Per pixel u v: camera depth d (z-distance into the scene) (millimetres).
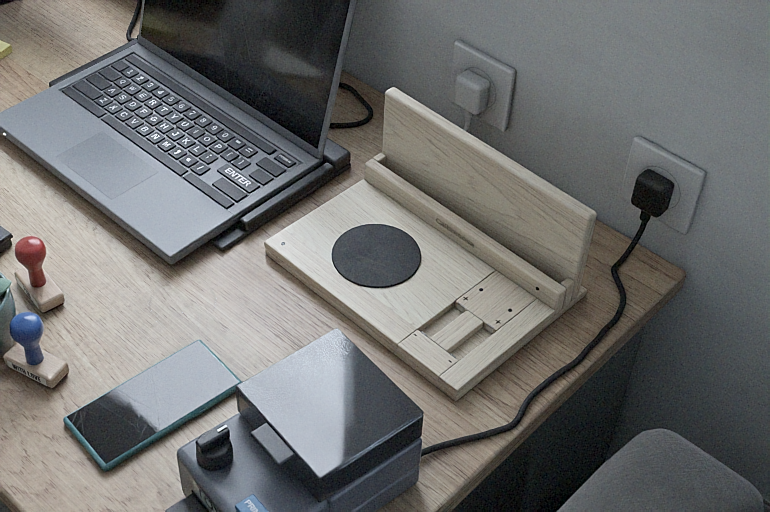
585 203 1274
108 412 1025
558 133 1247
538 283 1118
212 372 1062
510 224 1147
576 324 1133
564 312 1144
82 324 1110
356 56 1425
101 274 1159
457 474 1001
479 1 1228
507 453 1041
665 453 991
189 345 1084
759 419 1257
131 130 1289
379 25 1363
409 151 1209
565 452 1267
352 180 1276
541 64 1212
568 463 1300
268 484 910
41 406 1038
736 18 1018
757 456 1290
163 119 1309
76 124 1293
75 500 969
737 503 959
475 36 1260
